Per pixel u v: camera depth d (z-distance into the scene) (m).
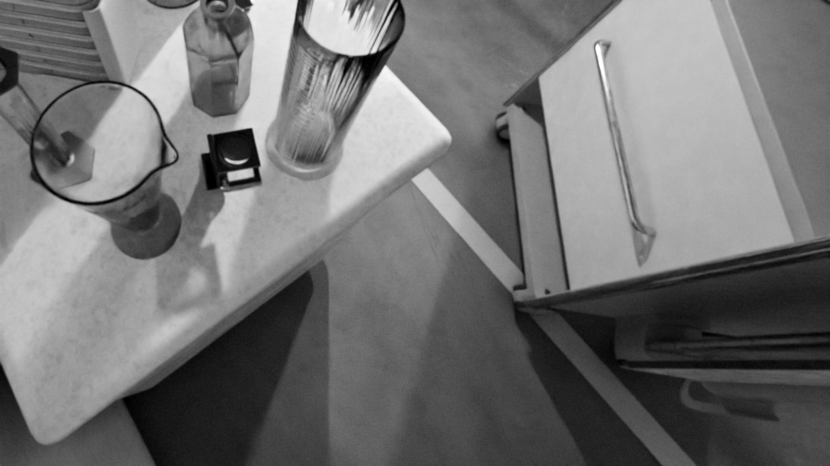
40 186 0.505
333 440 0.914
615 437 0.915
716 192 0.588
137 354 0.436
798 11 0.601
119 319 0.449
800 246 0.485
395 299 1.023
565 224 0.858
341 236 0.786
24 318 0.449
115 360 0.434
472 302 1.020
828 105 0.544
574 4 1.362
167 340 0.443
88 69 0.561
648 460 0.899
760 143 0.545
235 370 0.966
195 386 0.953
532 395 0.946
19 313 0.451
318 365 0.969
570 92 0.893
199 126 0.535
